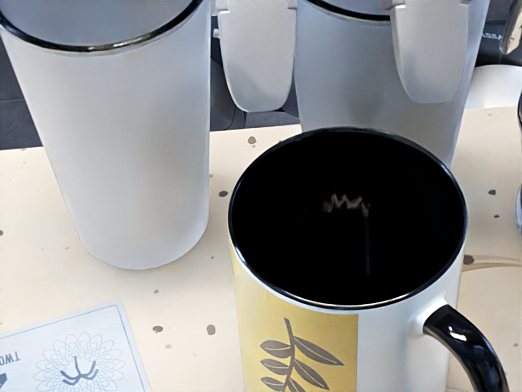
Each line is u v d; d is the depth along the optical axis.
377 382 0.451
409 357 0.447
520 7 0.533
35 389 0.539
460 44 0.400
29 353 0.552
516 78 0.858
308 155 0.474
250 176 0.459
